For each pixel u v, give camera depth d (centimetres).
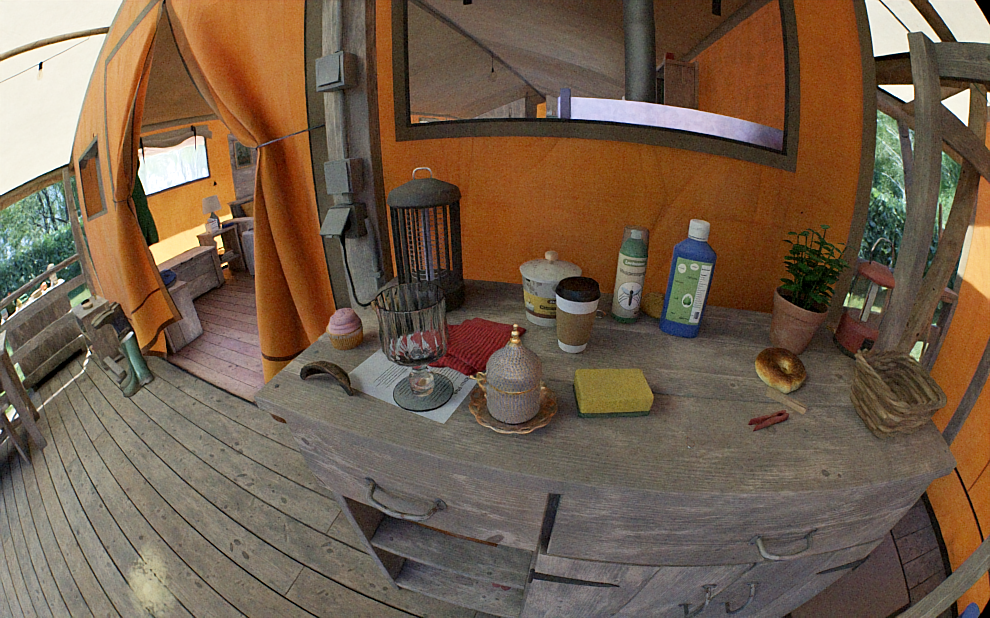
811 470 27.4
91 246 185.1
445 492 41.9
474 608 77.2
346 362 52.0
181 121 264.5
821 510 27.2
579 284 49.9
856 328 42.7
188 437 135.8
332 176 66.5
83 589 39.6
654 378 46.5
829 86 42.0
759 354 46.1
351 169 65.7
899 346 56.0
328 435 41.6
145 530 82.2
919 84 20.8
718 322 59.9
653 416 40.0
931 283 44.4
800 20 37.2
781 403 38.7
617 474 32.9
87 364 179.4
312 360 52.4
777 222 62.1
